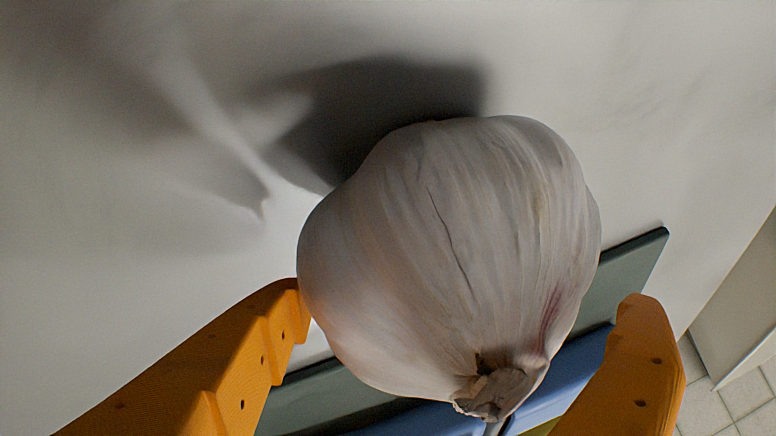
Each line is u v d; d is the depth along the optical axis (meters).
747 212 0.216
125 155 0.094
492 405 0.088
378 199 0.092
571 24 0.107
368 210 0.094
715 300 1.377
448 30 0.098
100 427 0.076
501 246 0.089
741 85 0.143
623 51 0.117
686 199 0.184
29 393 0.137
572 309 0.101
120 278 0.117
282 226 0.123
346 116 0.106
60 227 0.100
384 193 0.092
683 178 0.171
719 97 0.144
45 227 0.098
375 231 0.092
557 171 0.098
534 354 0.096
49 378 0.135
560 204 0.096
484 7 0.097
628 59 0.120
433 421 0.211
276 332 0.106
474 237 0.088
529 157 0.095
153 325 0.133
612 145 0.143
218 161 0.103
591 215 0.103
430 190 0.089
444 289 0.088
